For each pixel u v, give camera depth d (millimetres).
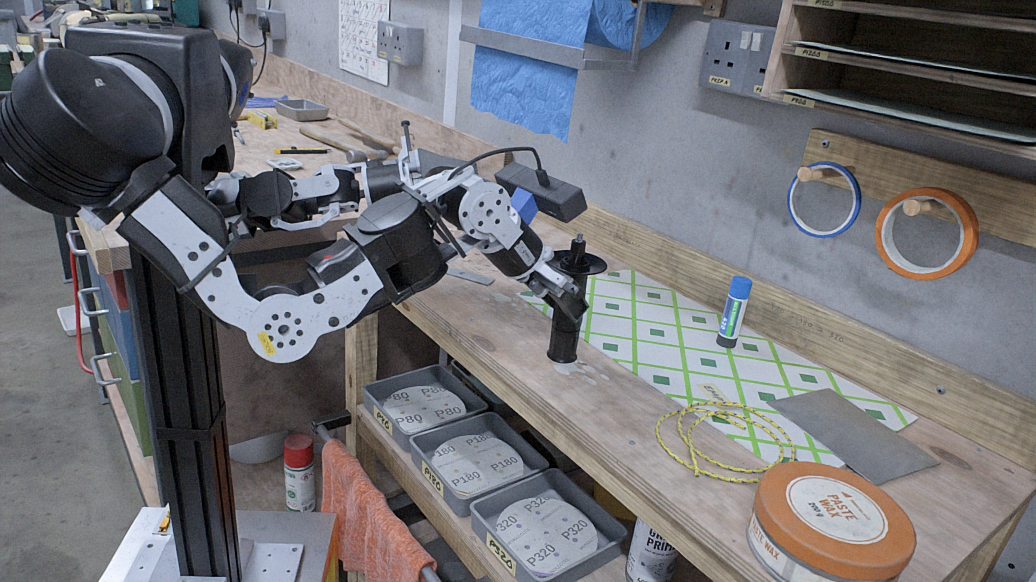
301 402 1394
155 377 773
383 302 626
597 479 727
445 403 1265
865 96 737
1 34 4552
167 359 764
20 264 2911
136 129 524
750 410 758
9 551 1568
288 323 587
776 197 921
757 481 651
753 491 643
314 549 1071
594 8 874
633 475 656
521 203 705
